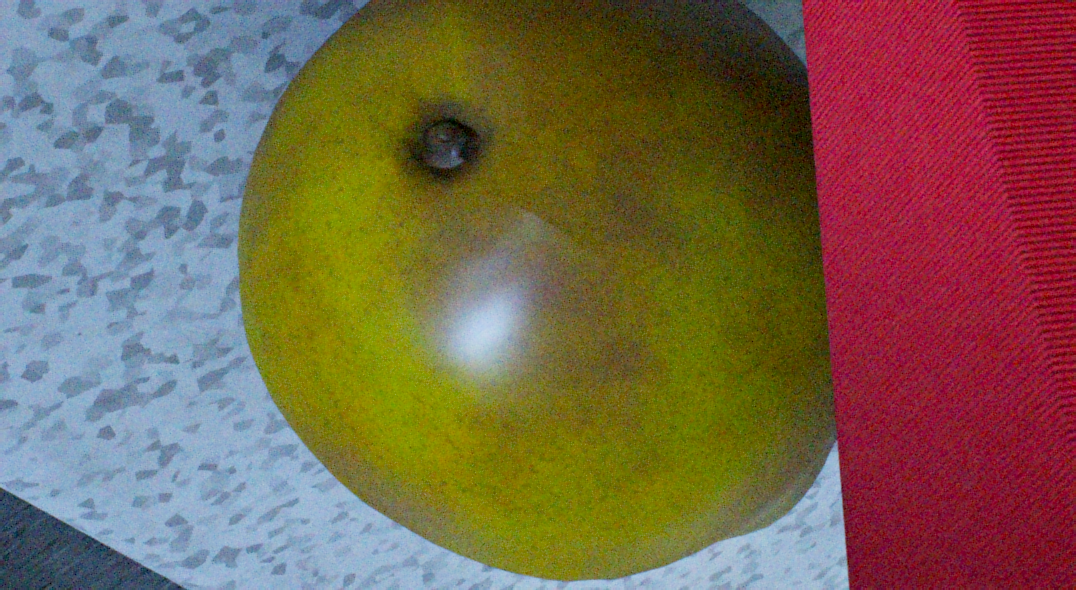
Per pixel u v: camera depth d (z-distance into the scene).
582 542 0.283
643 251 0.268
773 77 0.281
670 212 0.269
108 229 0.317
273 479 0.367
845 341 0.143
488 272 0.268
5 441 0.337
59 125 0.301
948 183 0.135
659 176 0.269
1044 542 0.124
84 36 0.293
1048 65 0.135
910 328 0.137
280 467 0.366
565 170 0.269
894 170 0.140
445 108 0.276
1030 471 0.126
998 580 0.127
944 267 0.134
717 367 0.273
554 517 0.279
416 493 0.283
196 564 0.374
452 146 0.273
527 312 0.268
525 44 0.274
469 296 0.269
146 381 0.341
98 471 0.350
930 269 0.136
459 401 0.272
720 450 0.277
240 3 0.299
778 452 0.284
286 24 0.305
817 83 0.149
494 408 0.271
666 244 0.269
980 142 0.133
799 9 0.341
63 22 0.290
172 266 0.327
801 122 0.282
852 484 0.141
